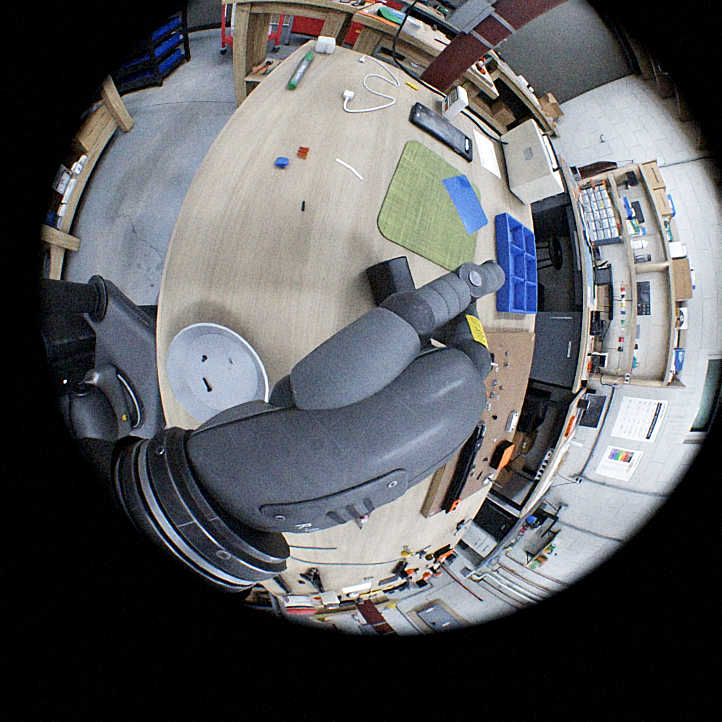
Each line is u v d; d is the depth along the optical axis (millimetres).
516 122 1778
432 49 407
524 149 365
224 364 147
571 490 746
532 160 346
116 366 114
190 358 130
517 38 750
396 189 260
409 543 230
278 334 187
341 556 156
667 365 404
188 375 126
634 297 795
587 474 715
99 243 336
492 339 311
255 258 180
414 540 237
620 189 943
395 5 541
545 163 315
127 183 432
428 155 294
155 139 497
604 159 1073
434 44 407
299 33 766
